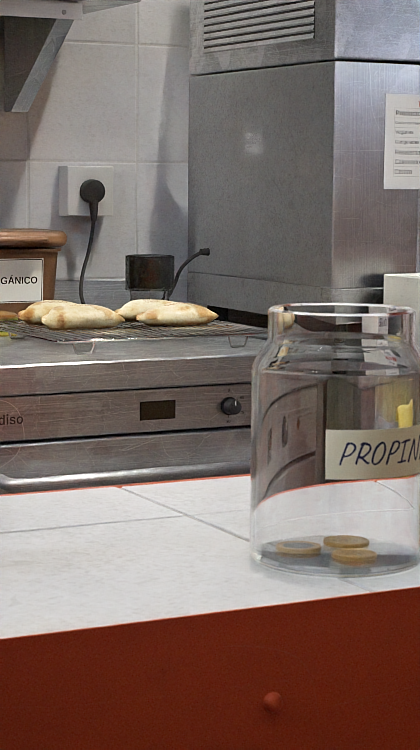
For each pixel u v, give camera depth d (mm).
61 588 786
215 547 876
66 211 2777
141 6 2836
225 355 2301
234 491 1034
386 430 800
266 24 2585
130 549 870
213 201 2774
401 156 2479
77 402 2221
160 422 2281
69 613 741
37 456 2199
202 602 762
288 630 761
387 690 790
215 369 2293
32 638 703
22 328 2414
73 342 2241
